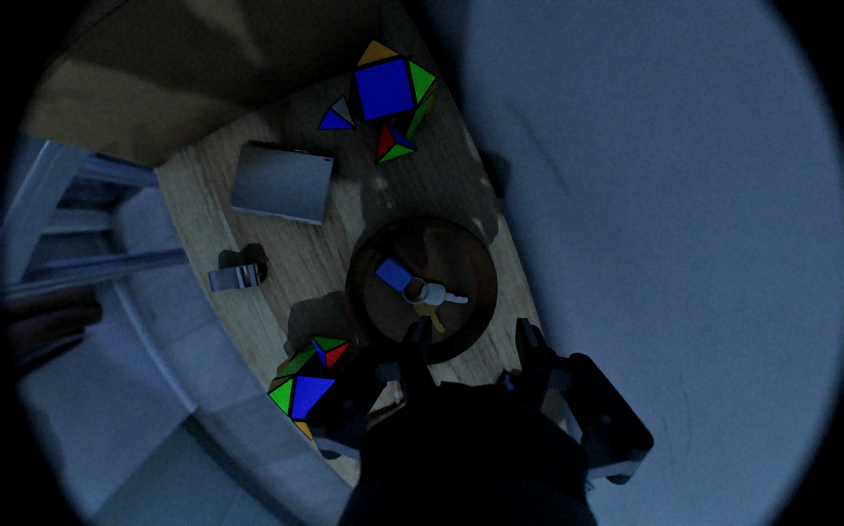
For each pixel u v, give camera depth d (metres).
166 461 0.641
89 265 0.270
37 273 0.173
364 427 0.091
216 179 0.186
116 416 0.527
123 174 0.433
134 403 0.622
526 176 0.199
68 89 0.057
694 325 0.097
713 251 0.077
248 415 0.988
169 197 0.177
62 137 0.074
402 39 0.198
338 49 0.160
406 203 0.223
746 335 0.069
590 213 0.148
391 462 0.065
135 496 0.447
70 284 0.232
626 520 0.228
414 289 0.229
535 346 0.123
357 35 0.153
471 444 0.071
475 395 0.093
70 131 0.076
